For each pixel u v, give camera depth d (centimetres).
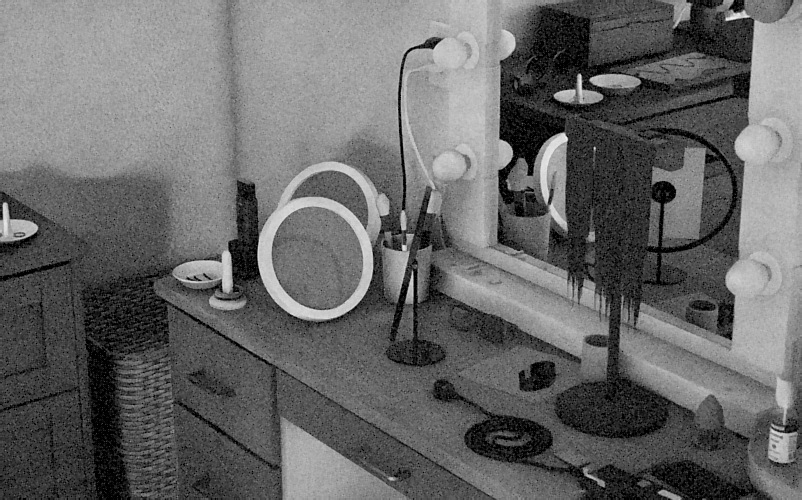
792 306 225.2
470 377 247.8
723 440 226.7
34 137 322.6
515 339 260.7
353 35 306.1
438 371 250.3
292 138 330.9
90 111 328.1
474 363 252.7
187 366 286.7
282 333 265.1
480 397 241.7
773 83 218.7
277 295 264.5
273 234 265.9
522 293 266.5
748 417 226.4
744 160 218.1
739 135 218.2
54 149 325.8
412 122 296.7
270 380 263.8
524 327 262.6
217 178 349.7
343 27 308.2
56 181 328.0
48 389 283.5
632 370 243.8
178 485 299.5
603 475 212.1
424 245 275.0
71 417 287.7
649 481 209.2
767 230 224.9
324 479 274.1
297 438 268.4
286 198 290.9
